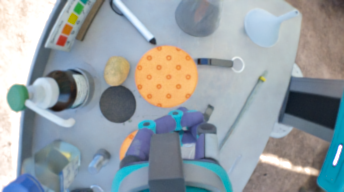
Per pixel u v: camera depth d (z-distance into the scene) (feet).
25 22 3.190
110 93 1.076
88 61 1.050
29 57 3.325
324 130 1.868
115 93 1.078
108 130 1.110
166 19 1.051
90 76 1.034
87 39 1.032
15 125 3.490
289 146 4.010
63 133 1.092
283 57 1.125
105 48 1.049
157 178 0.228
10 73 3.317
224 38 1.087
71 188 1.143
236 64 1.111
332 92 1.815
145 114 1.113
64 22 0.777
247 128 1.166
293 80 2.842
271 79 1.138
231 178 1.204
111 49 1.052
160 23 1.052
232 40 1.091
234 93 1.132
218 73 1.111
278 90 1.150
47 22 0.838
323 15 3.659
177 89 1.024
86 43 1.035
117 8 1.021
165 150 0.277
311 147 4.089
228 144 1.170
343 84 1.624
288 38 1.111
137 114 1.110
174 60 1.003
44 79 0.649
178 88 1.028
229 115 1.147
